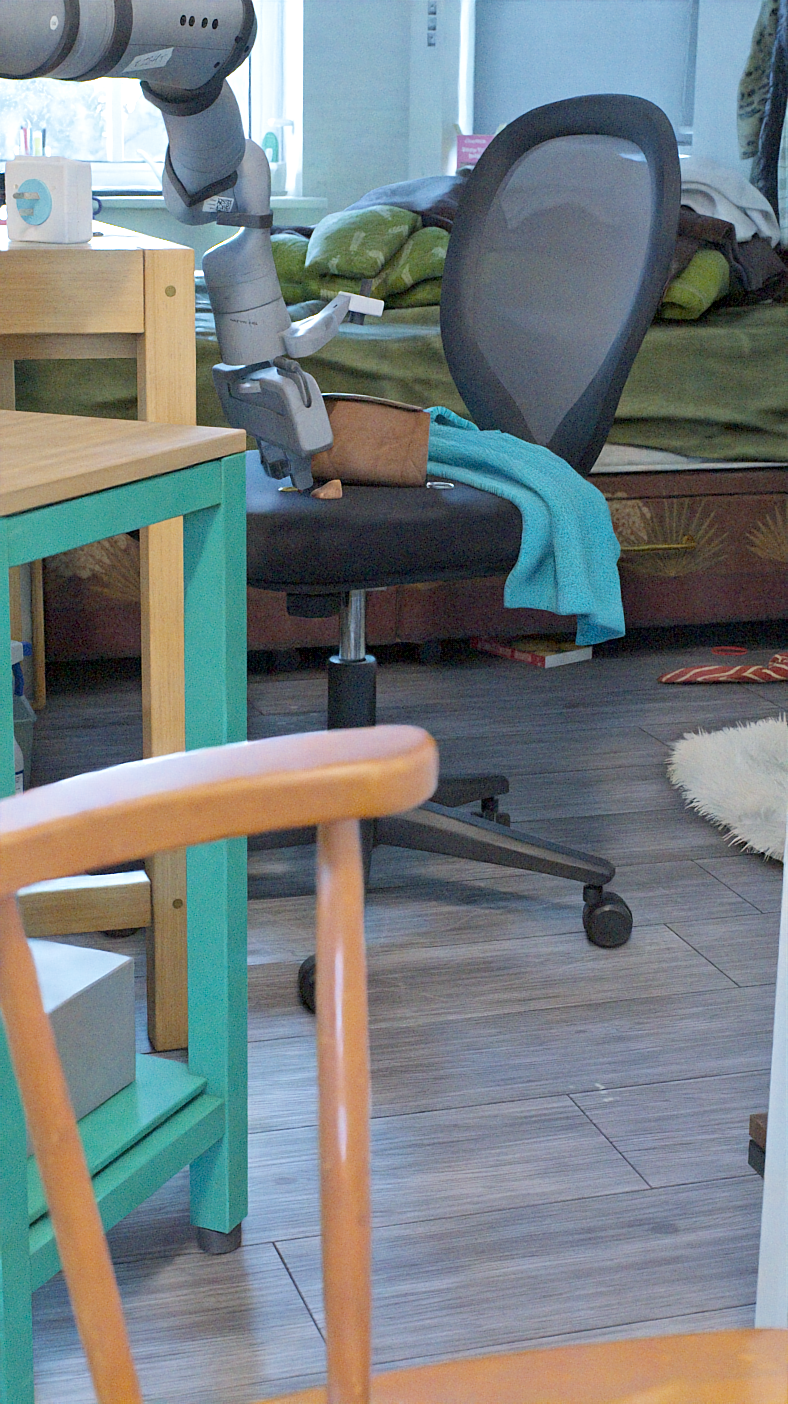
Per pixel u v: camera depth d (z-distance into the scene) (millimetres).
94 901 2069
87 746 3131
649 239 2297
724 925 2478
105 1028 1651
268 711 3328
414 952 2384
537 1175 1888
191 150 1995
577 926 2468
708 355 3541
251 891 2562
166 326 1947
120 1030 1672
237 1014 1706
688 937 2440
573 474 2330
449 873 2633
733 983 2312
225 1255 1748
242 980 1707
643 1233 1793
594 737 3217
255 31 1826
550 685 3506
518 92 4985
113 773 738
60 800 708
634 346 2302
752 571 3674
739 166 4684
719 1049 2148
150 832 715
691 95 4814
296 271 3814
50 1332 1634
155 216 4873
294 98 4966
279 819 742
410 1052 2130
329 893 765
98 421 1634
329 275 3737
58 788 720
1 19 1516
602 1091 2052
